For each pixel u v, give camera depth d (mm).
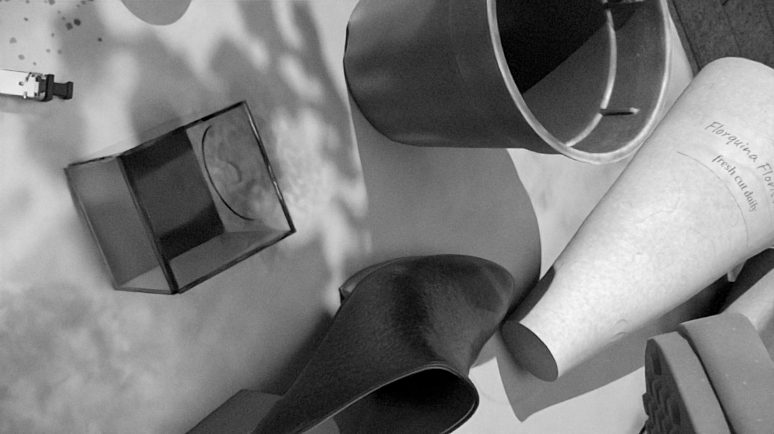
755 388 87
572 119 631
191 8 572
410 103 602
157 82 558
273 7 609
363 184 650
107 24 538
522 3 668
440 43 554
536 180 756
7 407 494
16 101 503
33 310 506
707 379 91
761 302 825
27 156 507
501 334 727
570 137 610
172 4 564
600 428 798
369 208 653
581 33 647
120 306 539
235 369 585
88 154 530
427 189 686
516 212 741
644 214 719
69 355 518
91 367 526
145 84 553
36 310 507
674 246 713
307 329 619
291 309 612
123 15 544
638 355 833
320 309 626
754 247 753
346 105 643
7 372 495
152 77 556
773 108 750
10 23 501
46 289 512
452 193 700
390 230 664
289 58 616
